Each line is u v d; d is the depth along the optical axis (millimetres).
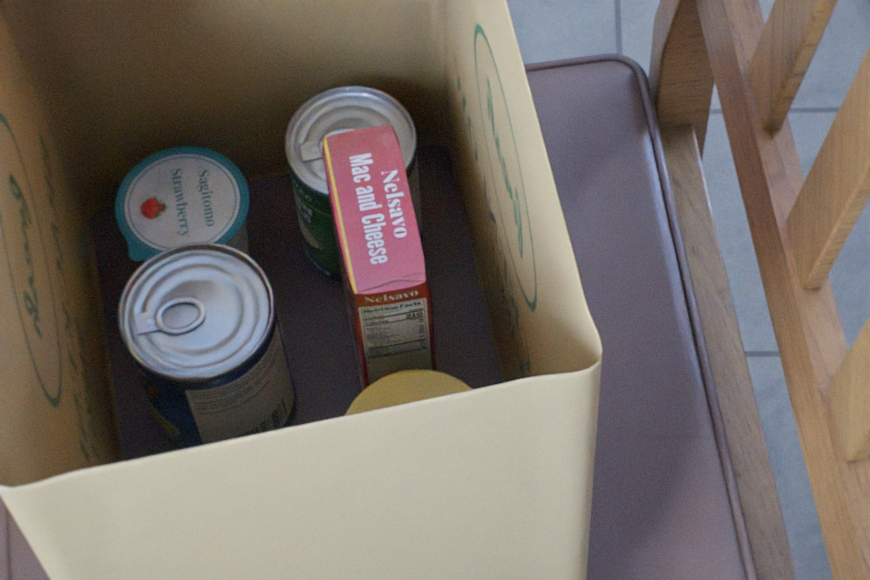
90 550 733
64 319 945
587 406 718
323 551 784
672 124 1209
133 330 982
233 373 973
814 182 941
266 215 1139
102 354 1089
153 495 704
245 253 1086
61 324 931
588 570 1041
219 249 1002
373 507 757
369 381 984
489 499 775
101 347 1091
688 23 1120
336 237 953
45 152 1001
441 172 1151
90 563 742
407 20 1052
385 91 1102
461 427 712
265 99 1085
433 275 1120
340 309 1111
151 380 983
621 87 1176
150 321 982
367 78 1088
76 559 735
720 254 1170
